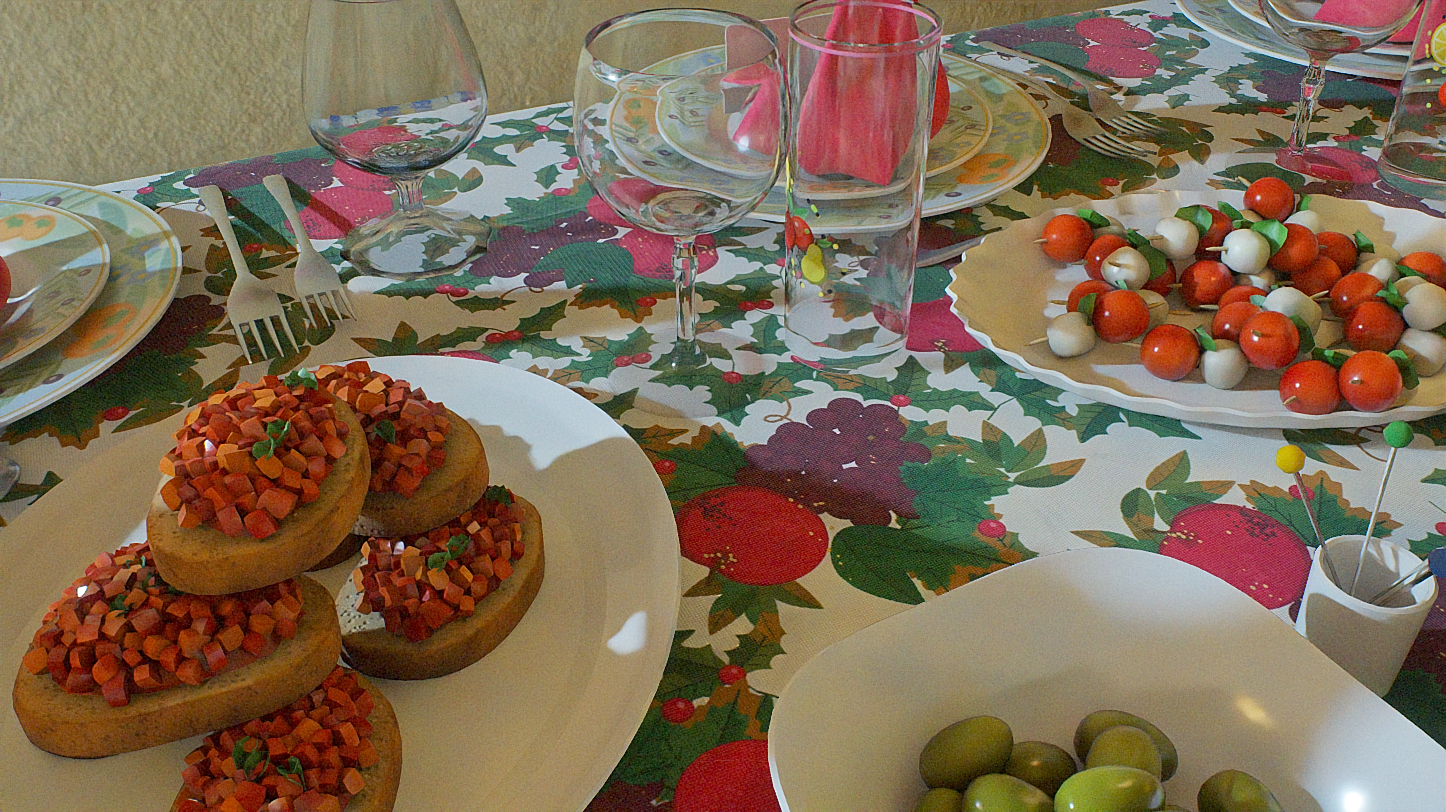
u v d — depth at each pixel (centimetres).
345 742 38.9
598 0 152.2
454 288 66.6
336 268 68.3
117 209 69.4
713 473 54.4
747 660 45.9
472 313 64.7
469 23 147.1
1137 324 58.7
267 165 78.0
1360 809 36.6
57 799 40.4
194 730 38.1
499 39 149.6
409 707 43.5
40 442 56.1
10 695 43.8
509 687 44.2
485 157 79.3
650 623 45.4
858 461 55.0
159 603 38.5
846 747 38.2
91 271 63.3
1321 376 55.5
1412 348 58.7
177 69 136.4
